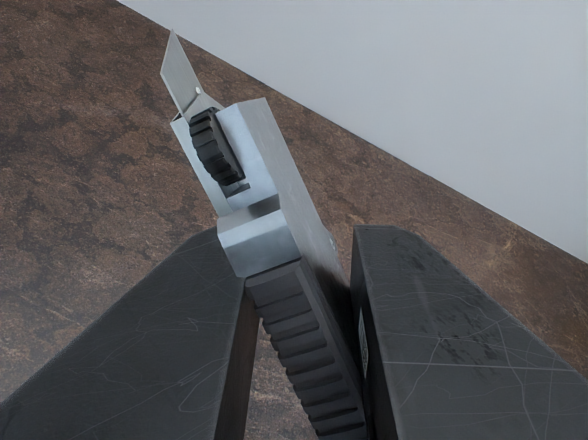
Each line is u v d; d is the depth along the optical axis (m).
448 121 0.442
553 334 0.484
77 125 0.385
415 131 0.468
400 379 0.062
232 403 0.068
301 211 0.093
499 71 0.379
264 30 0.426
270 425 0.340
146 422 0.056
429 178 0.516
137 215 0.371
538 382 0.061
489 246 0.505
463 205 0.518
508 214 0.527
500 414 0.057
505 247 0.514
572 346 0.487
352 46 0.407
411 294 0.079
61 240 0.341
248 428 0.333
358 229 0.099
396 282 0.082
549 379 0.062
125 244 0.358
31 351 0.304
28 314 0.313
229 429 0.065
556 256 0.539
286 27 0.415
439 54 0.384
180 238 0.376
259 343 0.363
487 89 0.397
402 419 0.056
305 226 0.091
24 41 0.401
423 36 0.376
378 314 0.074
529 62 0.363
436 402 0.058
